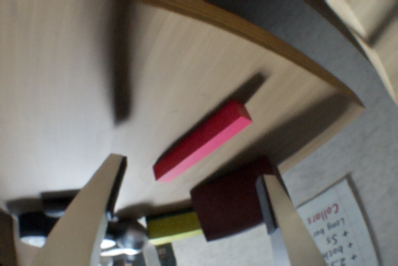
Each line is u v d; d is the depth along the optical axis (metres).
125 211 0.206
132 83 0.076
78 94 0.071
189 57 0.074
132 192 0.164
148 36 0.062
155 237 0.230
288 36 0.309
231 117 0.100
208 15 0.066
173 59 0.073
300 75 0.100
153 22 0.058
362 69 0.210
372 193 0.189
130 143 0.107
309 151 0.214
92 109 0.079
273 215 0.086
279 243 0.076
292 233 0.077
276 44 0.090
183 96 0.090
